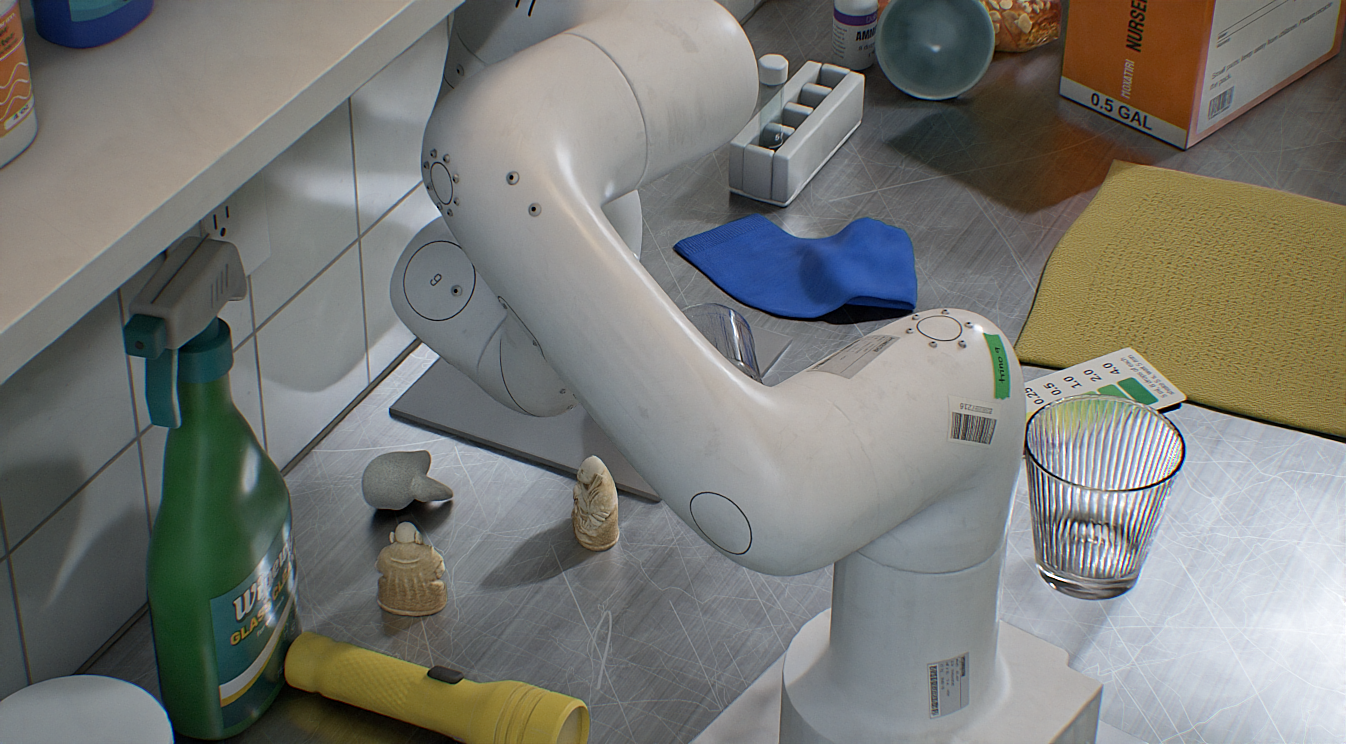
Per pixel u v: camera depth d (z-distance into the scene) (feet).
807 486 3.739
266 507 4.536
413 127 5.312
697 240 5.876
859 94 6.222
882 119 6.313
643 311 3.796
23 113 3.280
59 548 4.609
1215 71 6.149
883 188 6.073
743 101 4.167
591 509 5.012
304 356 5.179
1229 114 6.290
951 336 3.941
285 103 3.412
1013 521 5.135
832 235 5.835
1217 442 5.337
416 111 5.304
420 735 4.657
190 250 4.277
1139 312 5.679
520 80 3.966
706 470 3.764
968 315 3.993
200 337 4.293
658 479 3.845
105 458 4.658
